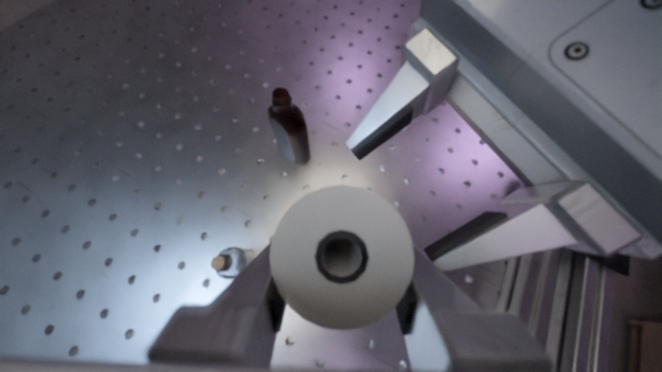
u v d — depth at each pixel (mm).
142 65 472
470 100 87
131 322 303
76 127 412
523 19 62
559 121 64
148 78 460
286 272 67
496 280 337
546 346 305
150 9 538
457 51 83
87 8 533
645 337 876
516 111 75
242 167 392
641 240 62
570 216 61
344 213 67
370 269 67
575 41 57
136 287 319
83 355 288
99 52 482
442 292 60
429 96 90
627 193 60
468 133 433
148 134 411
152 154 397
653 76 52
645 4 54
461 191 388
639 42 53
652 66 52
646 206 58
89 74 459
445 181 394
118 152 396
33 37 493
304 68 482
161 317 307
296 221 67
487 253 72
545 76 60
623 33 55
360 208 67
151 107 433
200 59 483
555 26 59
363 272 66
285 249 67
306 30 526
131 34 505
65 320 302
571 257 336
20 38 491
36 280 318
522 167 85
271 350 67
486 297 328
